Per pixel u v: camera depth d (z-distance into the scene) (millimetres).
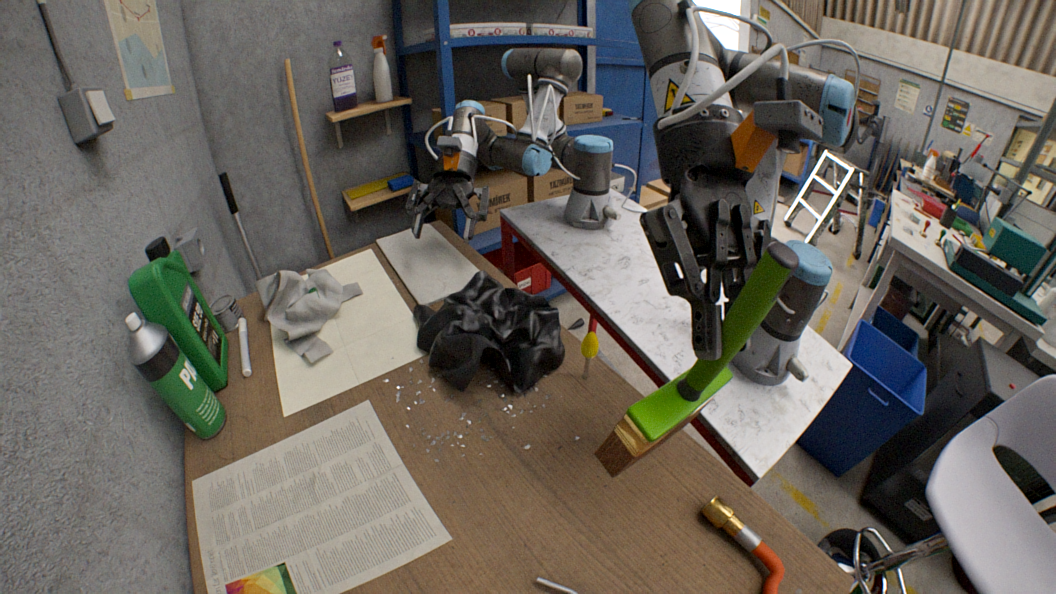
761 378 467
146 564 156
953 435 488
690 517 289
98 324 235
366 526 294
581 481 340
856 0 2718
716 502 276
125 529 156
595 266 740
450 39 897
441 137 557
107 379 225
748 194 443
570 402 423
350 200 1282
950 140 2396
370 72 1185
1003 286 428
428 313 533
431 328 478
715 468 329
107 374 228
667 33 215
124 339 285
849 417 844
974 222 944
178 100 630
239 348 494
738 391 469
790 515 863
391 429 395
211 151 955
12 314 111
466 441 385
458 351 424
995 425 317
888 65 2807
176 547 211
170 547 202
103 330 243
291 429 383
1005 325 438
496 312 500
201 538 238
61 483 112
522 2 1334
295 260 1392
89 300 226
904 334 1054
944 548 320
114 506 158
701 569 241
